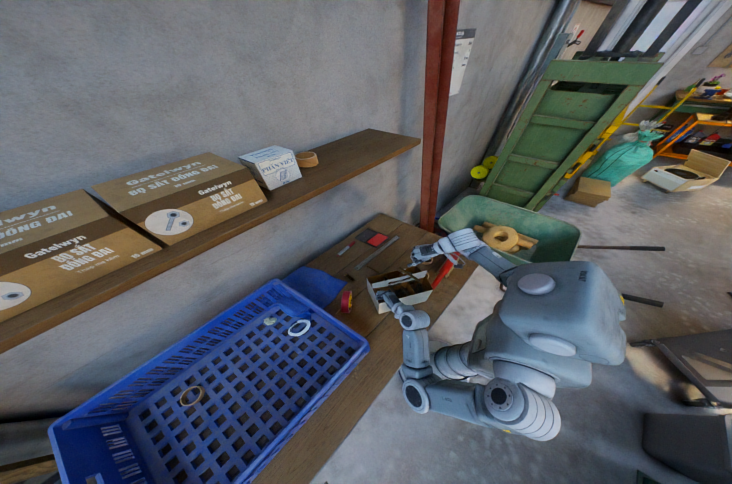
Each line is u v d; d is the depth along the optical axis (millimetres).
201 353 728
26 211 320
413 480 1036
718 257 1959
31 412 597
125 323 641
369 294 925
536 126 1475
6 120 328
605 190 2485
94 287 329
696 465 900
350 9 584
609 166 2530
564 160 1481
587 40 2947
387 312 865
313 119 694
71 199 341
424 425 1178
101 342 623
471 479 1034
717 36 2901
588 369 368
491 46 1224
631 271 1871
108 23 342
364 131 801
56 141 371
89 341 598
